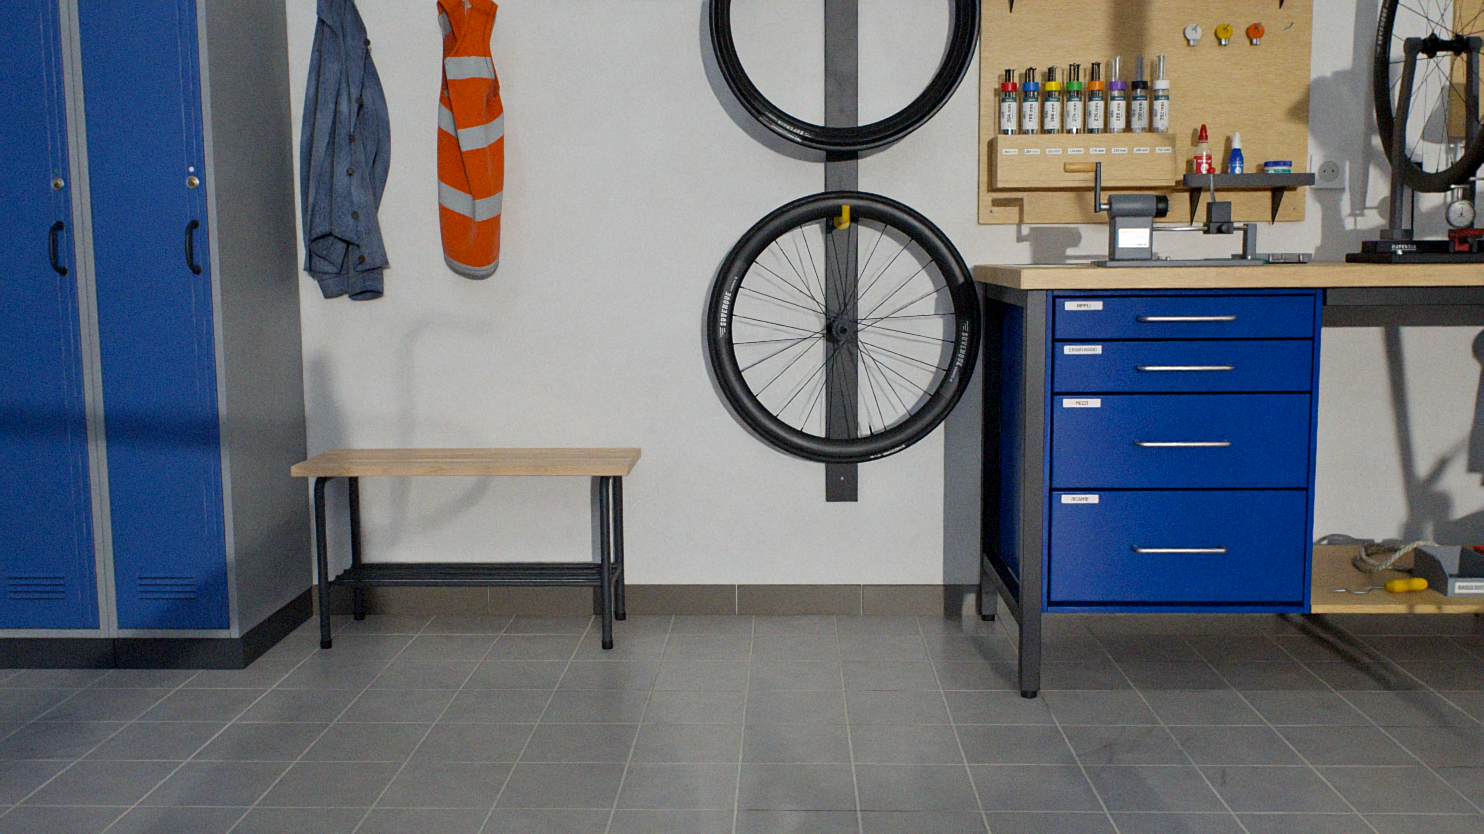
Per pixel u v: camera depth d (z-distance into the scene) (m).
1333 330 3.383
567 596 3.522
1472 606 2.807
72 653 3.104
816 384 3.445
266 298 3.235
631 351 3.452
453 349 3.468
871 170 3.378
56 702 2.881
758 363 3.444
